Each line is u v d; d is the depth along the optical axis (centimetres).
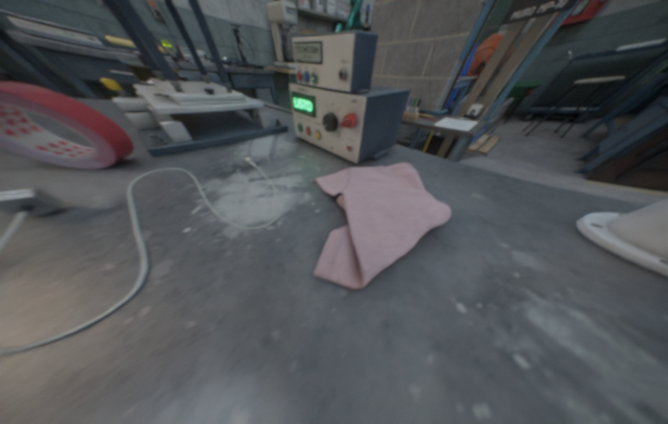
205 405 13.0
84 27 165.6
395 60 144.9
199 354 14.9
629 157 169.6
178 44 194.0
